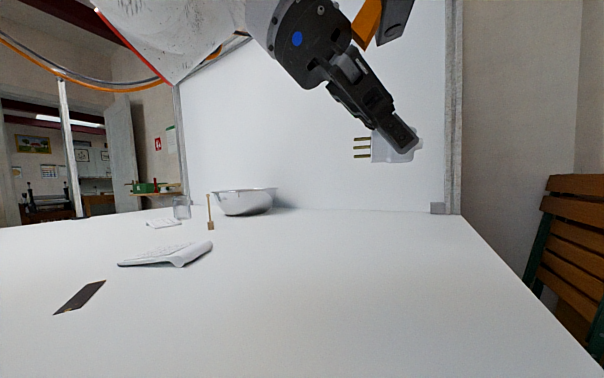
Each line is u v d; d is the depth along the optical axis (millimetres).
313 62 197
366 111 174
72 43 2560
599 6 642
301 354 150
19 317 215
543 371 128
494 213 882
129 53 2543
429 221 557
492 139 863
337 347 154
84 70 2651
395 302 206
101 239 556
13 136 5176
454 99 607
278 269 300
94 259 391
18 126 5242
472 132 895
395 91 717
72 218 1000
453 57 599
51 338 181
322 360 144
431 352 146
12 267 371
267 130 1052
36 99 2343
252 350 156
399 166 733
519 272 859
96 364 151
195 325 188
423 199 702
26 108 4090
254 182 1141
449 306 195
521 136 817
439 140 661
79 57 2613
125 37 180
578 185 622
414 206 719
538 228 789
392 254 334
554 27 746
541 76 774
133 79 2554
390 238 422
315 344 158
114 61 2802
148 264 349
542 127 785
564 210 659
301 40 184
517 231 850
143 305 225
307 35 181
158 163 2423
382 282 247
